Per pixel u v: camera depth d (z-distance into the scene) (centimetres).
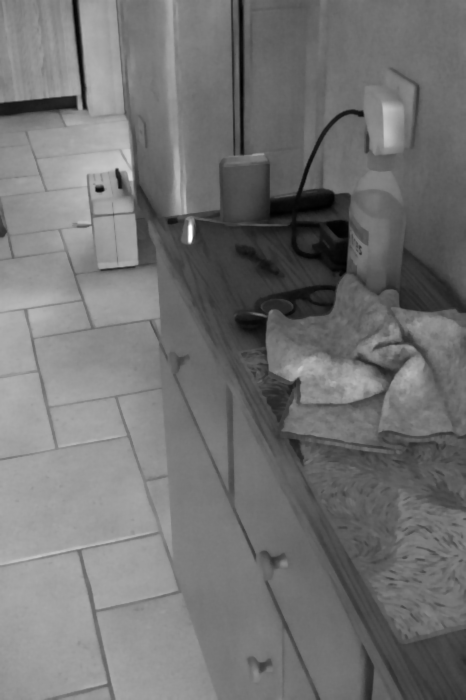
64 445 227.8
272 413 100.0
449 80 116.5
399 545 83.3
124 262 301.8
